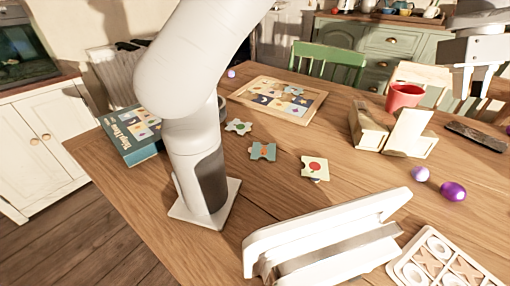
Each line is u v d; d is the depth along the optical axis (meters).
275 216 0.412
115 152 0.556
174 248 0.362
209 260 0.347
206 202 0.378
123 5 1.436
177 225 0.395
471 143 0.604
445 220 0.410
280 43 2.639
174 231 0.386
